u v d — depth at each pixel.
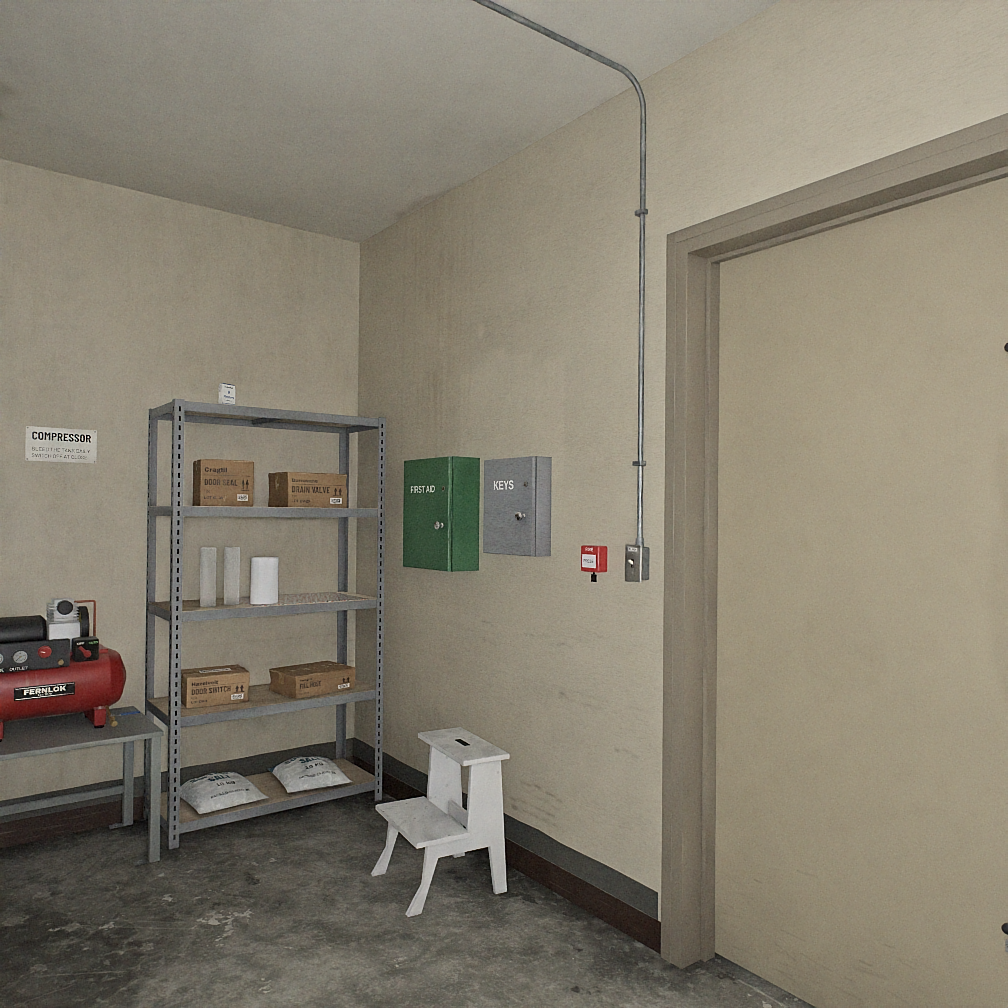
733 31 2.282
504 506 2.968
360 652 4.074
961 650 1.890
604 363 2.684
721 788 2.435
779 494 2.286
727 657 2.423
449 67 2.499
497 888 2.833
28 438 3.236
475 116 2.806
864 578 2.082
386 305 3.899
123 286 3.454
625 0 2.166
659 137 2.501
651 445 2.512
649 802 2.500
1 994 2.220
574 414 2.801
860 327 2.099
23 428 3.228
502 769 3.108
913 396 1.987
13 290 3.207
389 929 2.586
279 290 3.876
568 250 2.837
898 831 2.004
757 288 2.354
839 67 2.021
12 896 2.782
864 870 2.073
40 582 3.264
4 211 3.188
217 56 2.451
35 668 2.963
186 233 3.613
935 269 1.948
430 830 2.768
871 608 2.066
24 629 3.022
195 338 3.637
